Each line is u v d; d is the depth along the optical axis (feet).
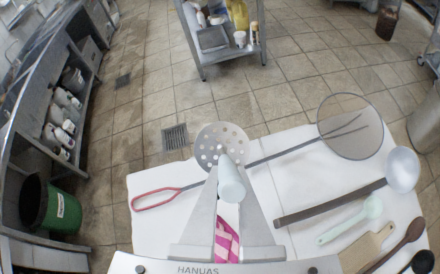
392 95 4.513
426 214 2.944
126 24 8.675
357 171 1.326
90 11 6.126
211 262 0.374
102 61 7.411
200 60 5.156
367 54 5.330
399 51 5.250
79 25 6.286
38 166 4.709
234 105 5.137
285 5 7.143
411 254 0.913
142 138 5.168
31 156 4.469
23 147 3.265
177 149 4.842
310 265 0.320
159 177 1.574
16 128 2.586
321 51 5.598
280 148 1.519
